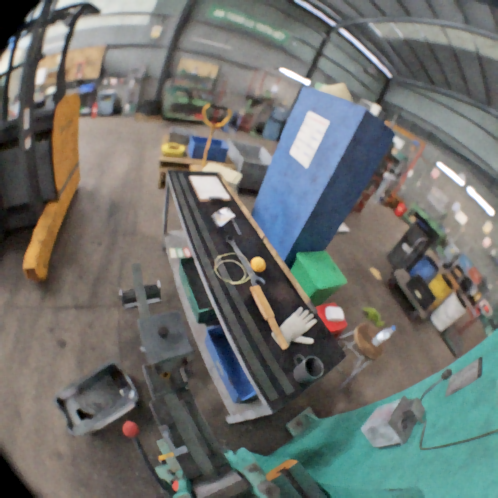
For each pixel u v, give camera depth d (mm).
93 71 2740
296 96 6414
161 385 413
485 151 4107
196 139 2647
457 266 5525
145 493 465
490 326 3777
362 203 4977
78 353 857
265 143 6146
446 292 2695
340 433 743
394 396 732
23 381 408
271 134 6599
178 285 1397
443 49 2690
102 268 1374
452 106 4753
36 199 919
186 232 994
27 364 511
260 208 2165
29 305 760
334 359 800
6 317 526
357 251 3348
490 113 3370
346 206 1654
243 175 2913
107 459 505
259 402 1049
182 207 1099
